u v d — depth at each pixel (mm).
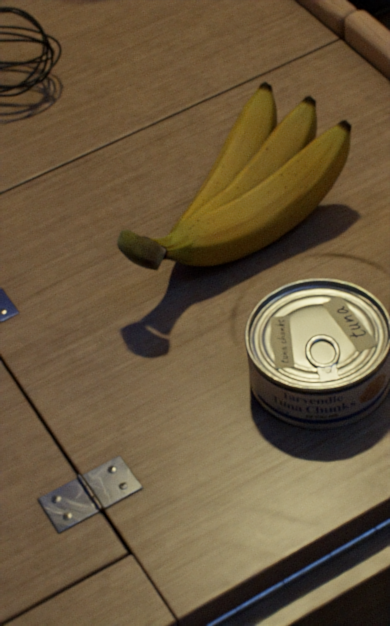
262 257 895
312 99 902
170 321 865
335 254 889
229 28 1064
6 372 851
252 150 905
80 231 928
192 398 822
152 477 786
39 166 977
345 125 882
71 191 956
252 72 1025
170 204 937
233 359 839
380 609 787
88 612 731
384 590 775
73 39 1075
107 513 773
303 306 815
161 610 728
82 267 905
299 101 997
